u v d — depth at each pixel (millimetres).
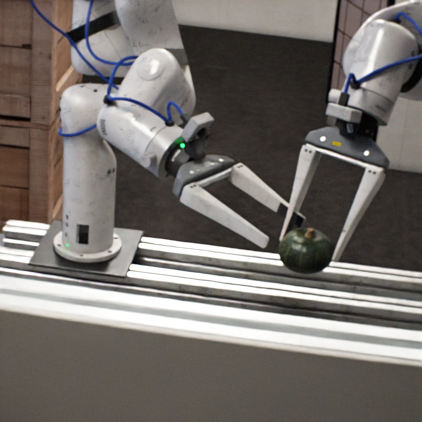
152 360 763
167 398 775
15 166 3666
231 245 3910
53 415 797
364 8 4568
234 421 776
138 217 4055
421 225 4171
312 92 5453
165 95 1546
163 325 760
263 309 1927
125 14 1633
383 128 4575
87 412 791
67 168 1906
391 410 755
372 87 1431
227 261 2021
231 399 768
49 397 790
